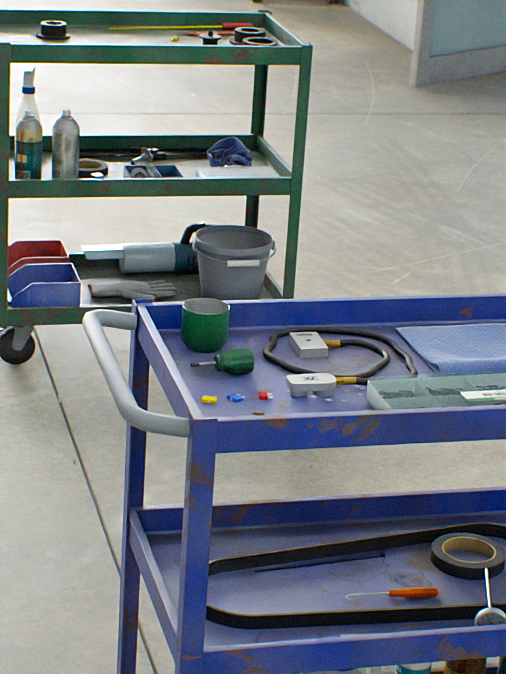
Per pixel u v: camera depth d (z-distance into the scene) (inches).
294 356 96.43
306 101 166.87
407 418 86.49
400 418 86.40
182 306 96.06
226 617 93.88
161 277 183.31
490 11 300.71
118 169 174.05
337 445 86.10
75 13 174.49
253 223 188.01
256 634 93.49
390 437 86.66
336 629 94.49
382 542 103.18
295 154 168.59
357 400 91.27
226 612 93.80
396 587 99.17
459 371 94.96
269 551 100.46
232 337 98.50
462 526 105.07
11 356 170.94
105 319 96.59
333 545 101.88
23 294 169.08
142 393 100.55
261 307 99.78
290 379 91.20
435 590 98.15
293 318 100.53
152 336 93.75
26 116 164.54
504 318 103.87
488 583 98.17
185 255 183.30
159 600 94.05
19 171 164.98
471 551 103.77
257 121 183.84
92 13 174.90
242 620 93.73
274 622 94.02
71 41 168.03
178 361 94.70
